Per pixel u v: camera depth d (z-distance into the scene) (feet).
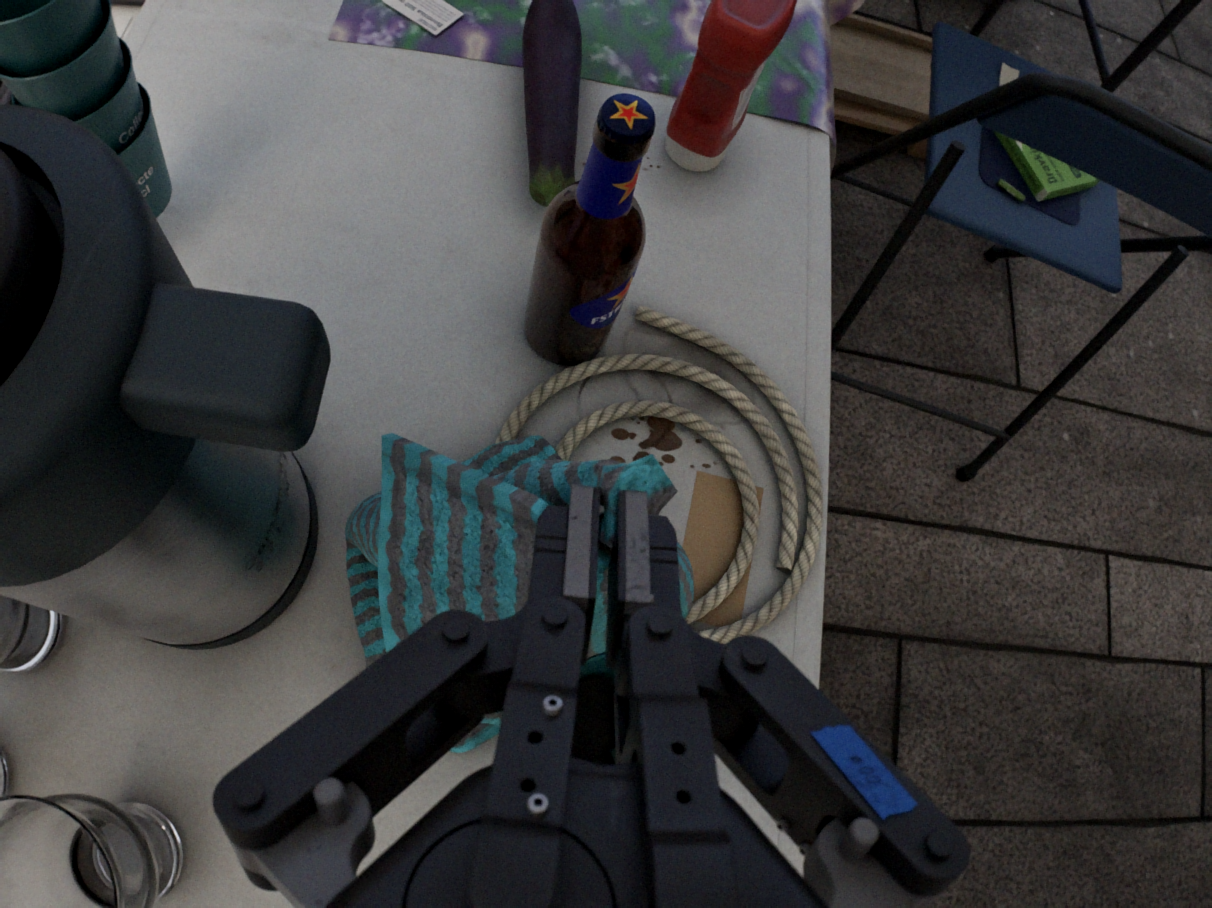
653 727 0.446
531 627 0.514
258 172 1.912
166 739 1.518
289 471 1.410
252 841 0.396
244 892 1.457
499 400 1.830
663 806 0.409
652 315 1.906
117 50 1.289
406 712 0.457
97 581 0.908
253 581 1.340
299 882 0.393
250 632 1.559
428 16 2.115
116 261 0.694
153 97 1.936
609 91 2.134
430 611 0.841
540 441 1.756
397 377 1.811
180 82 1.960
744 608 1.774
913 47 5.351
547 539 0.601
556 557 0.587
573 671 0.491
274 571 1.416
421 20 2.107
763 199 2.100
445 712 0.525
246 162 1.916
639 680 0.490
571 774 0.441
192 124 1.927
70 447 0.665
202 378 0.707
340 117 1.991
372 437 1.763
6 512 0.650
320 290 1.845
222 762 1.524
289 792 0.408
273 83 1.996
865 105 5.192
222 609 1.318
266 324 0.730
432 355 1.838
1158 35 3.624
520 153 2.032
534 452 1.740
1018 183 3.520
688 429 1.877
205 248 1.834
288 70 2.014
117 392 0.695
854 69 5.177
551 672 0.489
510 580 0.744
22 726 1.472
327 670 1.610
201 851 1.466
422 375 1.821
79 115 1.299
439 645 0.496
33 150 0.701
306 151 1.948
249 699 1.568
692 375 1.884
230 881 1.458
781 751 0.532
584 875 0.395
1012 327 5.111
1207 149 2.235
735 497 1.845
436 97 2.049
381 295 1.863
